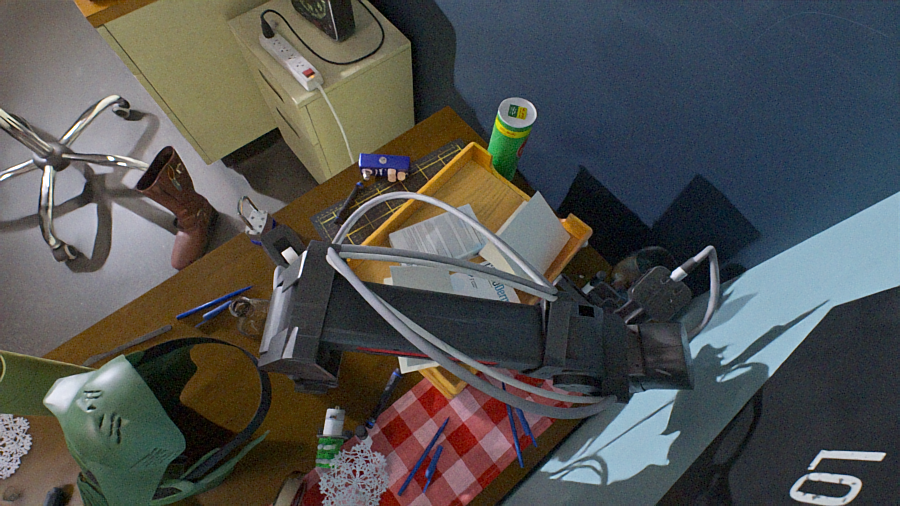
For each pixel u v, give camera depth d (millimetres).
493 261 711
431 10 1134
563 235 764
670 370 386
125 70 1957
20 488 661
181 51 1271
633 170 890
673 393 531
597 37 772
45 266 1577
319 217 856
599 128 898
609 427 608
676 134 758
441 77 1294
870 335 314
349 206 856
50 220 1517
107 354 740
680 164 788
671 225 894
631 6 687
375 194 880
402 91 1393
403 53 1265
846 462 229
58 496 647
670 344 389
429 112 1499
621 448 502
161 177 1334
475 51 1084
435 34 1185
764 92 605
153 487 469
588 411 320
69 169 1742
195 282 798
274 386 729
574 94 898
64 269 1574
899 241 420
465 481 679
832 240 580
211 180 1739
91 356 740
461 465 688
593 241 1156
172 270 1583
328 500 635
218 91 1445
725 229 792
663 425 467
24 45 2002
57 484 664
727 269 843
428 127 954
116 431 451
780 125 613
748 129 652
